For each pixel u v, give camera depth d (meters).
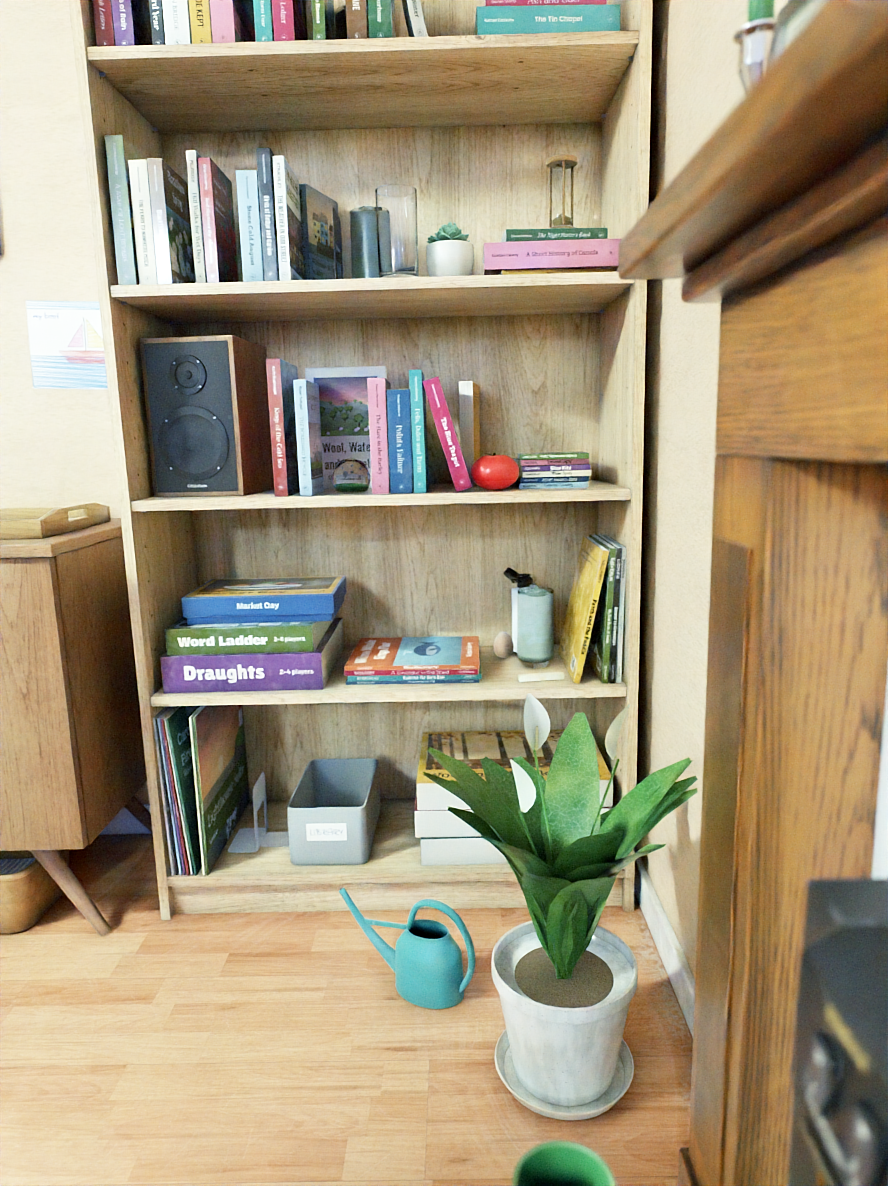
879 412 0.432
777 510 0.589
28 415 1.698
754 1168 0.696
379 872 1.505
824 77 0.319
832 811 0.633
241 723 1.761
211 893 1.532
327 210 1.520
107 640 1.497
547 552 1.709
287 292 1.316
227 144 1.563
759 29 0.619
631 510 1.371
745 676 0.639
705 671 1.135
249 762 1.802
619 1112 1.064
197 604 1.466
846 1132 0.379
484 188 1.575
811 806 0.632
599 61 1.299
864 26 0.287
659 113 1.312
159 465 1.445
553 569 1.716
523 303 1.481
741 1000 0.670
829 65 0.314
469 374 1.641
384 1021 1.241
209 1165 1.001
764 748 0.624
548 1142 0.641
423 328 1.625
